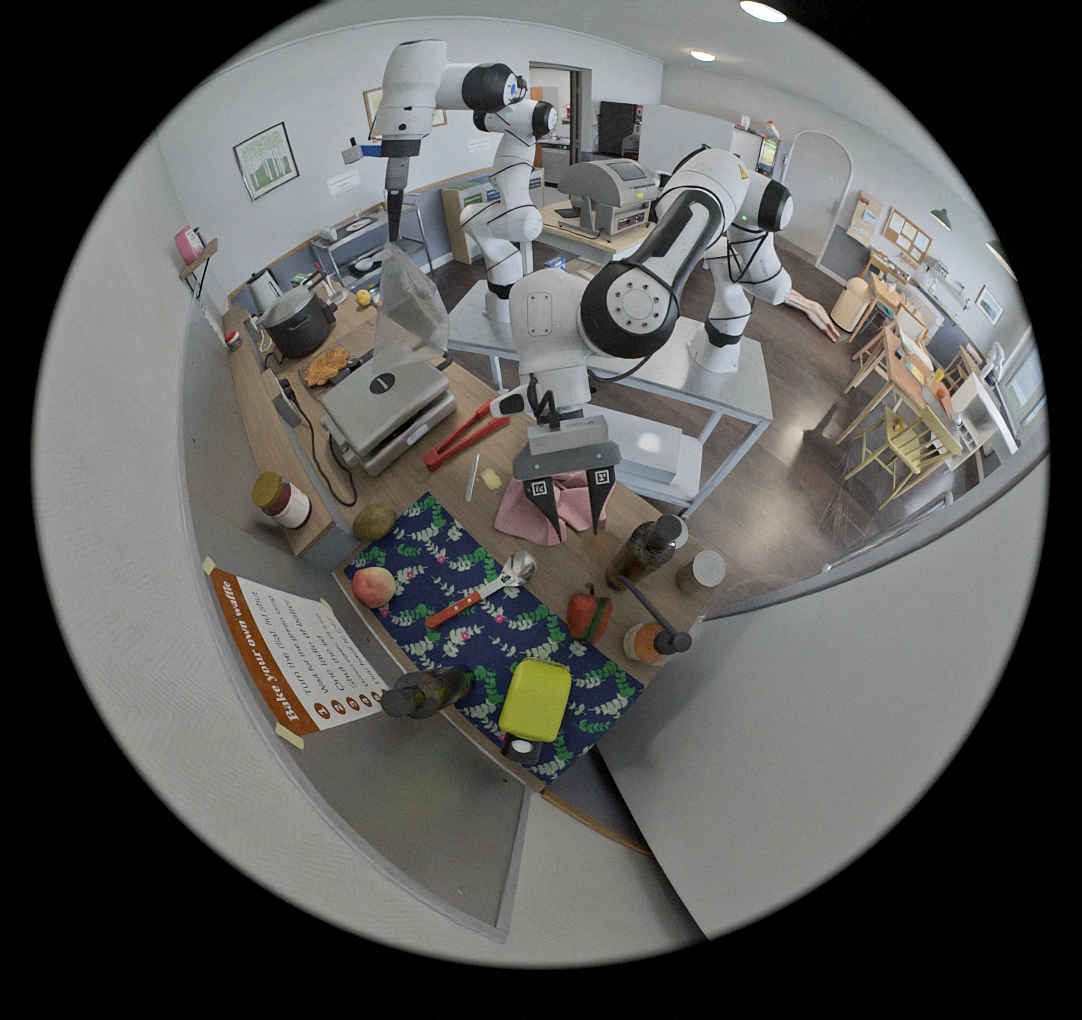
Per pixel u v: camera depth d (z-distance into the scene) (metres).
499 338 1.002
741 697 0.484
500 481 0.704
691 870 0.159
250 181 1.082
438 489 0.699
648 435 1.449
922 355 1.320
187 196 0.748
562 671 0.445
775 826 0.146
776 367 2.137
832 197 2.364
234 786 0.070
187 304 0.571
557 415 0.362
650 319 0.292
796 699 0.335
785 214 0.341
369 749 0.238
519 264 0.895
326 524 0.522
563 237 1.702
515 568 0.604
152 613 0.114
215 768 0.069
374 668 0.427
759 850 0.124
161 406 0.279
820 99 1.152
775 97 1.707
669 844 0.242
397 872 0.090
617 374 0.921
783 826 0.136
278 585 0.363
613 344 0.315
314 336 0.936
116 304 0.166
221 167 0.817
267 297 1.103
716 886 0.105
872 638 0.267
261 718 0.149
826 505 1.554
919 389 1.099
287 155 1.150
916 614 0.203
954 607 0.137
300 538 0.507
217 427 0.476
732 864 0.129
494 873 0.143
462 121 1.879
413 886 0.082
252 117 0.694
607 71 2.076
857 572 0.409
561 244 1.753
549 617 0.563
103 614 0.058
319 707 0.234
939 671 0.109
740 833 0.176
